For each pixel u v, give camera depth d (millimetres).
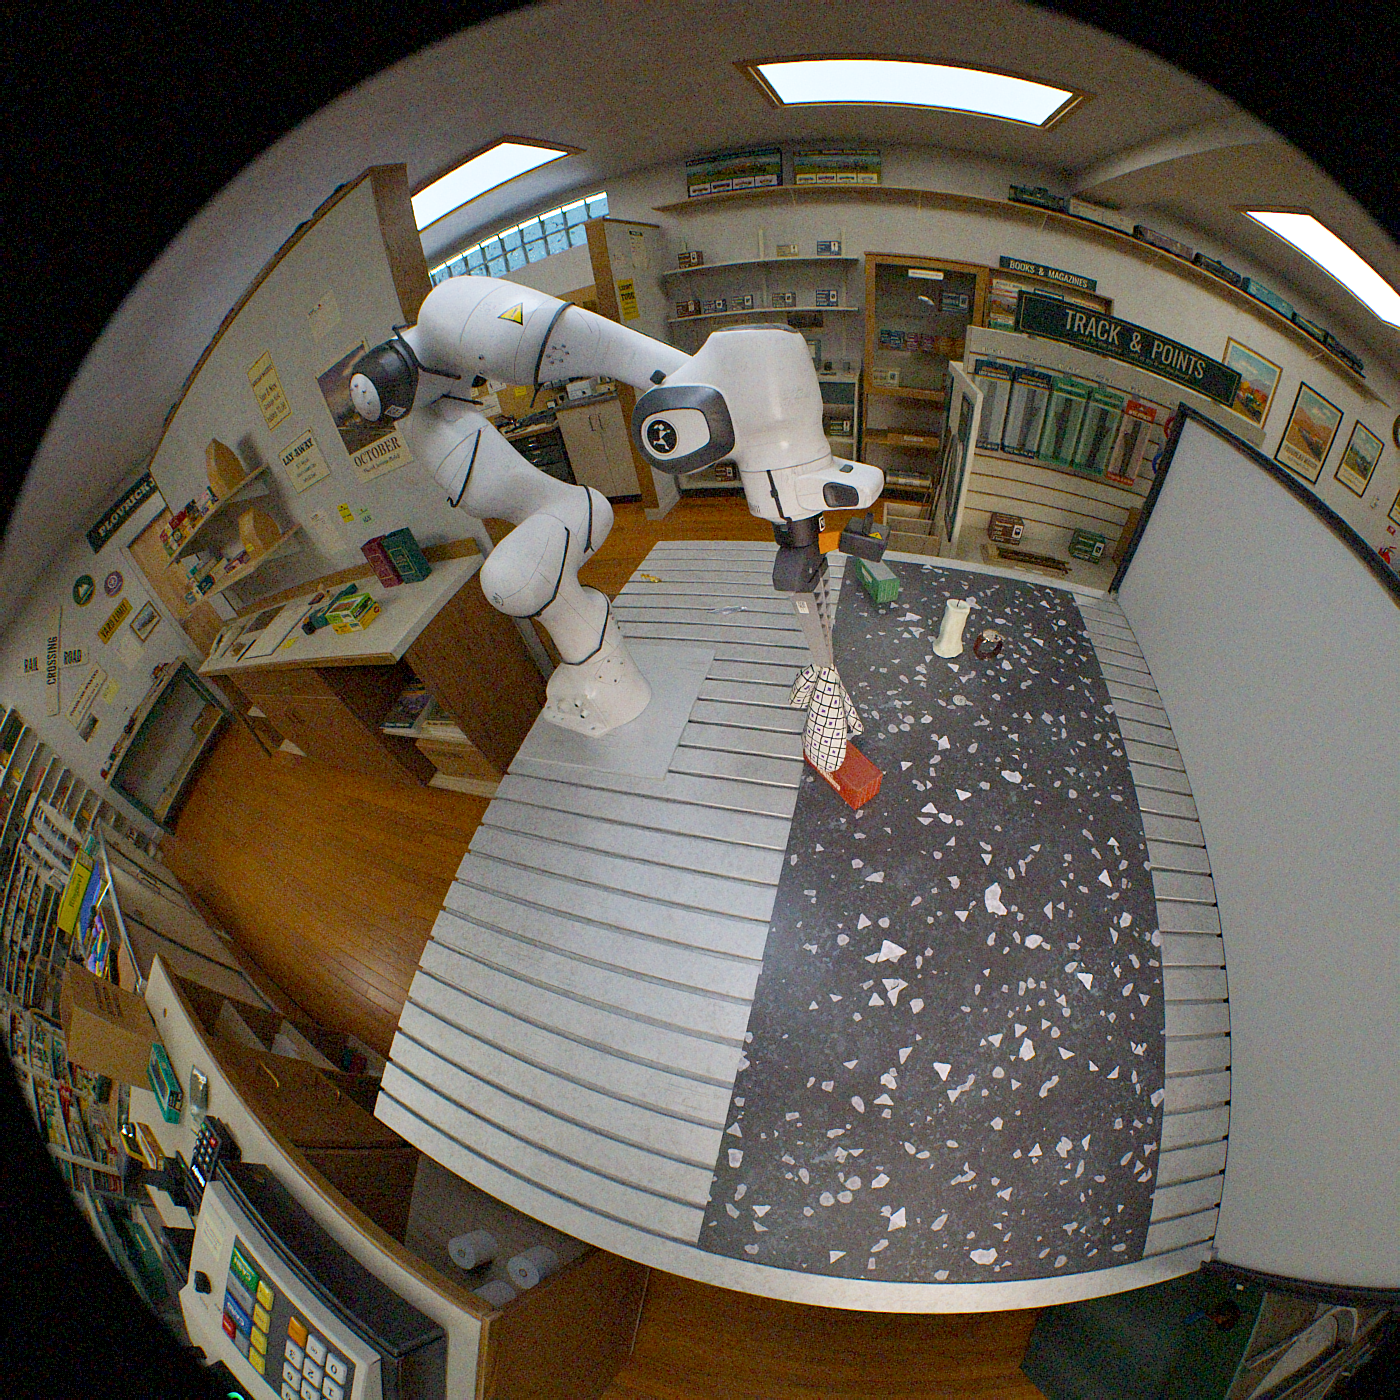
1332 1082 230
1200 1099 412
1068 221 1086
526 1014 555
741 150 1109
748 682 878
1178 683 745
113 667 1052
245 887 1506
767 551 1146
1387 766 249
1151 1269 287
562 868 678
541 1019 552
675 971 589
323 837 1665
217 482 602
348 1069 983
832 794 724
